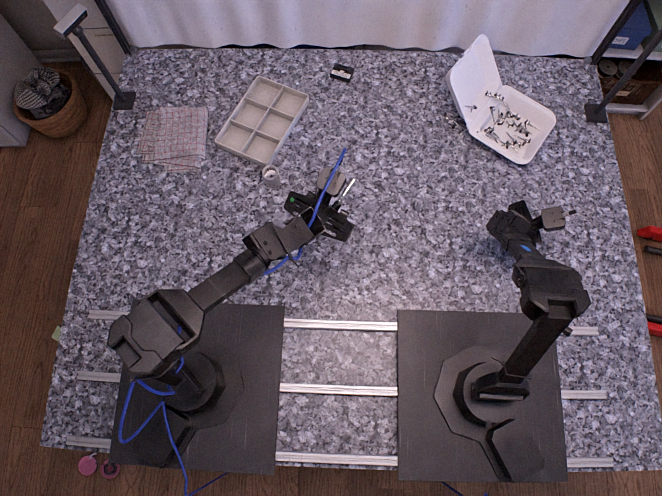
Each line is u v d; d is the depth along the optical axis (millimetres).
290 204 954
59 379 1087
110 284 1165
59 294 1895
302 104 1333
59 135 2121
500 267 1161
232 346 1082
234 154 1279
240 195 1242
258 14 1306
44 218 2015
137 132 1317
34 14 2035
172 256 1188
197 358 994
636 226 1949
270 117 1320
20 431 1710
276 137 1297
